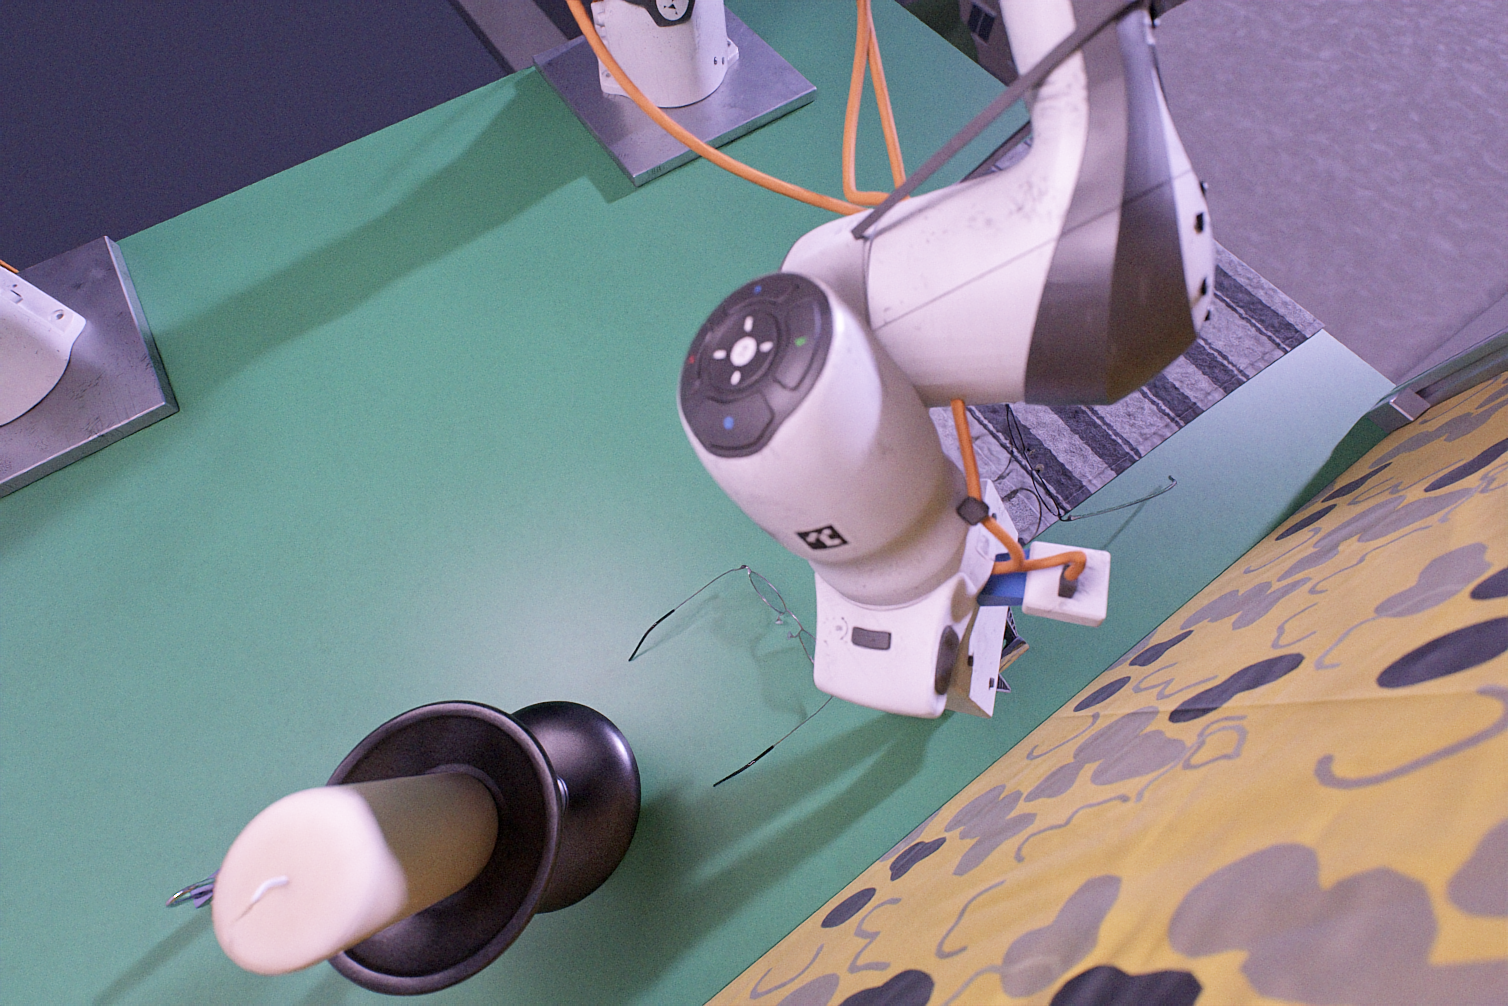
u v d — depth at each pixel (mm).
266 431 603
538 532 558
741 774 478
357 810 224
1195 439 585
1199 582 531
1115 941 206
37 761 489
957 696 326
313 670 513
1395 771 191
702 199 715
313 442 598
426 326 650
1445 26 2177
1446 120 1992
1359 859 170
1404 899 151
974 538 277
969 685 326
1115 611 522
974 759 479
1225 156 1943
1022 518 552
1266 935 168
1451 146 1946
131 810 474
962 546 269
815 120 765
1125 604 525
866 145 746
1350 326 1684
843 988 306
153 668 516
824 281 214
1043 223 205
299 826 219
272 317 658
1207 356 616
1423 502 373
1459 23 2182
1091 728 404
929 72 797
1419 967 134
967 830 387
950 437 585
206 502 574
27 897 453
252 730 495
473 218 709
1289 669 296
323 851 216
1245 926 175
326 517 567
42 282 659
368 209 717
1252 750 254
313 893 211
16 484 576
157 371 618
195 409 614
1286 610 364
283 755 488
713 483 574
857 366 195
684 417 223
